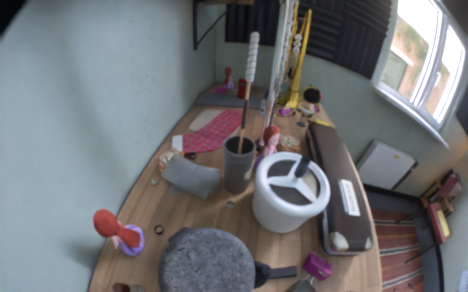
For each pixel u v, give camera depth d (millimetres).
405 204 1164
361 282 190
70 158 150
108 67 172
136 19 167
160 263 123
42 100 75
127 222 260
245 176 282
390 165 878
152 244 240
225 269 141
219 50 688
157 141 413
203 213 290
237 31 568
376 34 338
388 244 877
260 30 553
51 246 104
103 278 177
